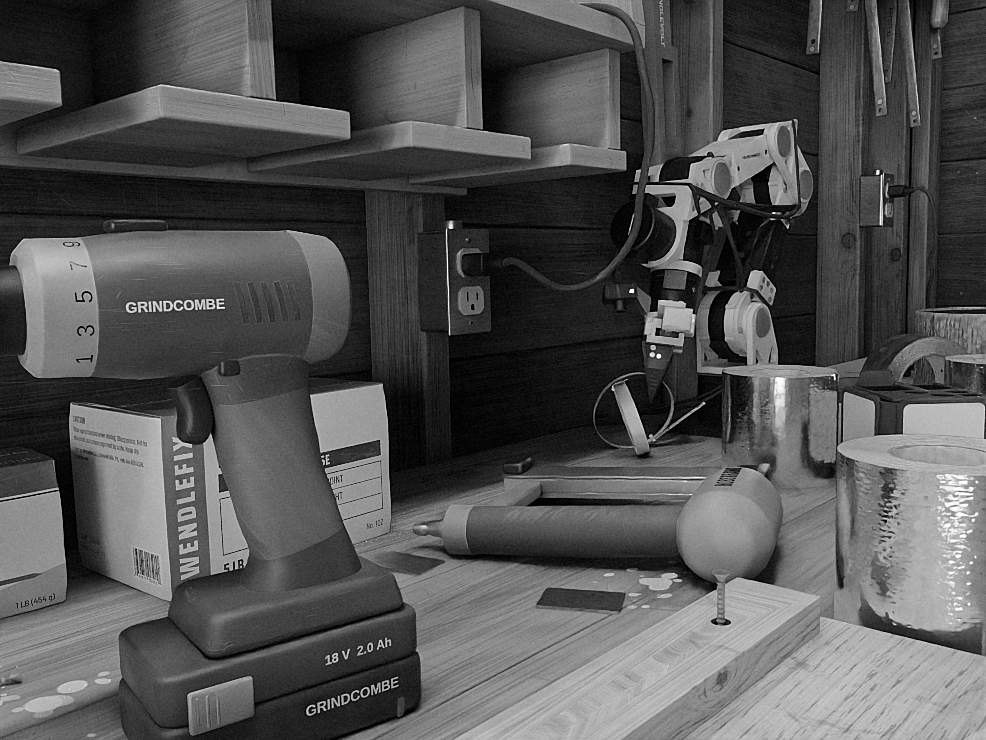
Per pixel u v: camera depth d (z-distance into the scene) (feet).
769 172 3.682
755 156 3.456
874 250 6.768
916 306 6.729
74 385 2.493
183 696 1.142
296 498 1.279
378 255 3.190
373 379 3.275
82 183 2.477
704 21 4.427
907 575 1.448
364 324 3.250
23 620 1.758
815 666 1.339
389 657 1.320
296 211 3.004
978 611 1.408
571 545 1.955
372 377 3.278
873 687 1.269
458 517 2.049
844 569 1.566
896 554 1.457
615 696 1.130
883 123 6.637
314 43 2.434
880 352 3.315
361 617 1.303
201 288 1.136
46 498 1.812
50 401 2.447
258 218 2.905
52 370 1.089
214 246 1.174
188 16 1.826
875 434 2.476
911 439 1.685
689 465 2.976
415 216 3.044
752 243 3.627
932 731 1.148
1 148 1.993
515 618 1.710
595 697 1.129
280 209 2.957
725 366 3.644
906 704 1.219
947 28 6.669
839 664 1.344
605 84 2.571
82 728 1.331
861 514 1.509
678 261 3.223
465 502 2.571
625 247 2.699
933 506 1.414
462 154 2.179
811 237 6.124
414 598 1.827
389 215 3.131
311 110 1.813
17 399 2.384
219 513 1.898
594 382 4.328
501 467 3.012
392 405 3.218
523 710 1.100
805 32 5.861
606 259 4.349
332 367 3.154
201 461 1.858
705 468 2.386
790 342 5.960
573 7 2.320
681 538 1.839
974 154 6.630
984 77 6.538
